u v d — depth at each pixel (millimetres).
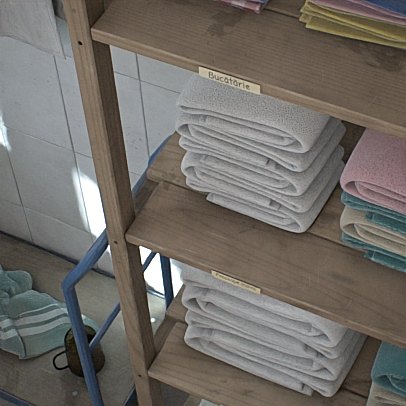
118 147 1559
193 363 2035
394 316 1567
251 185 1636
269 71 1285
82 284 2647
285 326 1829
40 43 1875
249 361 2005
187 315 1988
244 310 1856
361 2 1279
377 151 1535
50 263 2694
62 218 2589
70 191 2476
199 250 1662
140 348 1965
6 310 2512
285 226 1676
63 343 2530
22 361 2510
